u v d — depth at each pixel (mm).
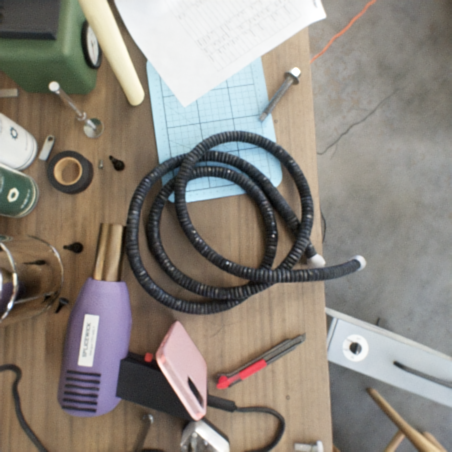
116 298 384
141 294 446
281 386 432
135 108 474
